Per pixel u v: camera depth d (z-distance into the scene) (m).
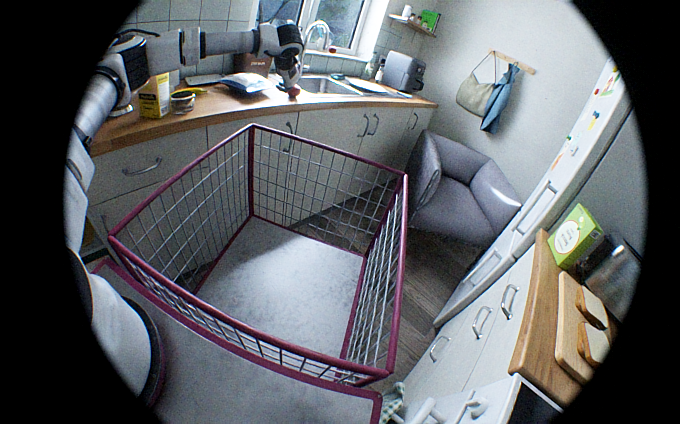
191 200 0.765
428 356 0.862
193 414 0.158
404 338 1.152
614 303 0.365
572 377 0.242
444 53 1.941
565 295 0.394
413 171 1.622
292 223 1.389
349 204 1.929
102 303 0.126
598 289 0.406
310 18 1.304
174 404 0.157
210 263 1.122
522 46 1.410
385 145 1.643
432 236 1.902
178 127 0.559
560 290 0.420
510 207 1.296
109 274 0.230
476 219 1.417
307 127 1.016
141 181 0.556
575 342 0.289
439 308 1.361
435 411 0.314
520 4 1.241
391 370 0.248
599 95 0.553
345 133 1.241
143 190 0.576
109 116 0.470
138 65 0.247
